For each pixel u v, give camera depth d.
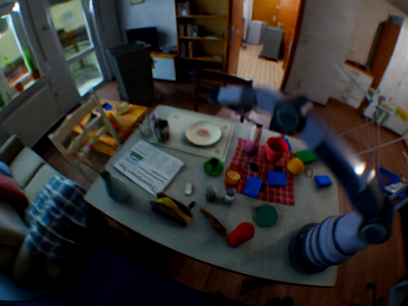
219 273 1.000
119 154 0.826
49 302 0.409
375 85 1.720
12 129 1.404
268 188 0.669
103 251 0.756
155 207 0.596
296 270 0.427
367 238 0.208
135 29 2.460
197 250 0.521
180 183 0.708
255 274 0.445
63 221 0.762
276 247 0.500
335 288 0.720
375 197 0.197
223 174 0.730
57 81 1.989
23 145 1.374
